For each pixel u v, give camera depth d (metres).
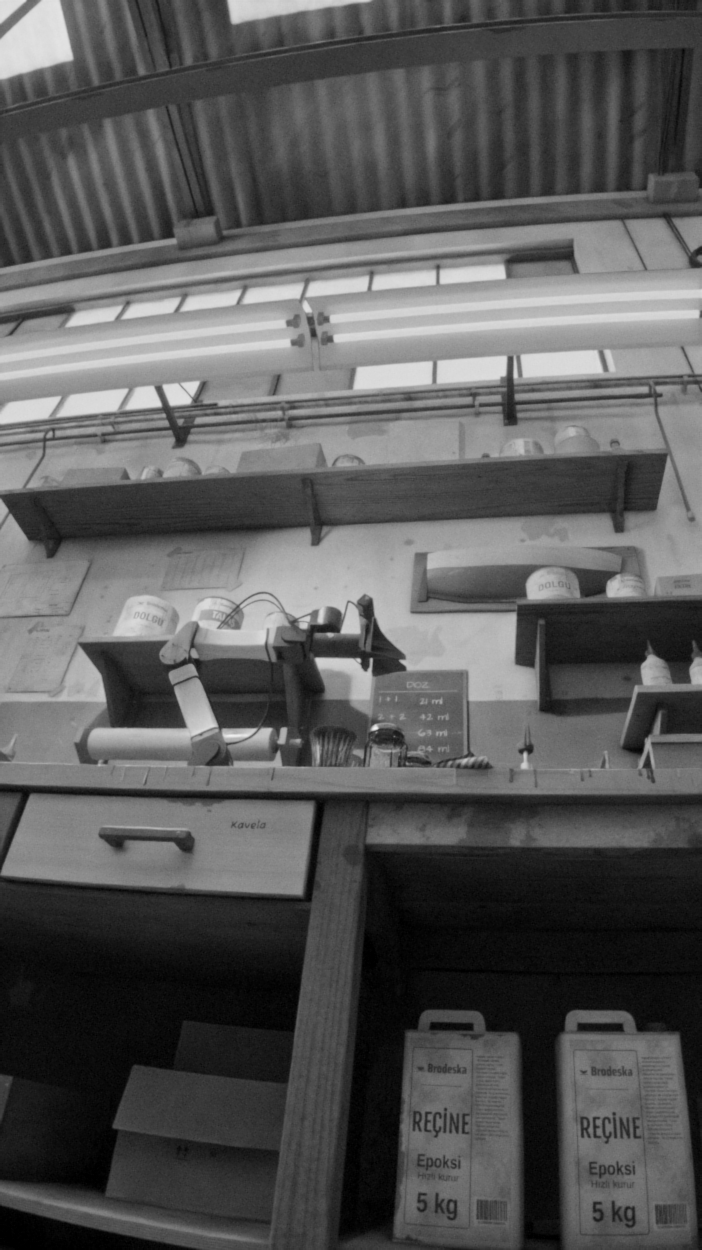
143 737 2.008
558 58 4.152
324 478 2.536
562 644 2.076
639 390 3.028
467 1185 0.888
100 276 4.808
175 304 4.701
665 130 4.072
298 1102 0.829
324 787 1.085
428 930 1.605
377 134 4.565
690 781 1.010
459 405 3.042
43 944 1.381
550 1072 1.460
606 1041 0.959
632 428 2.860
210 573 2.623
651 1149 0.862
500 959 1.541
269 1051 1.302
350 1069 0.891
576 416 2.961
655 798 1.012
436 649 2.255
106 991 1.694
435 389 3.193
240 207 4.956
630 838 0.997
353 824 1.065
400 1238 0.862
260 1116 1.030
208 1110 1.037
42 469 3.264
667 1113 0.887
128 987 1.695
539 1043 1.501
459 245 4.278
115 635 2.143
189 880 1.030
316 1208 0.750
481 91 4.323
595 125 4.375
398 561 2.540
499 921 1.530
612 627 1.997
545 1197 1.304
